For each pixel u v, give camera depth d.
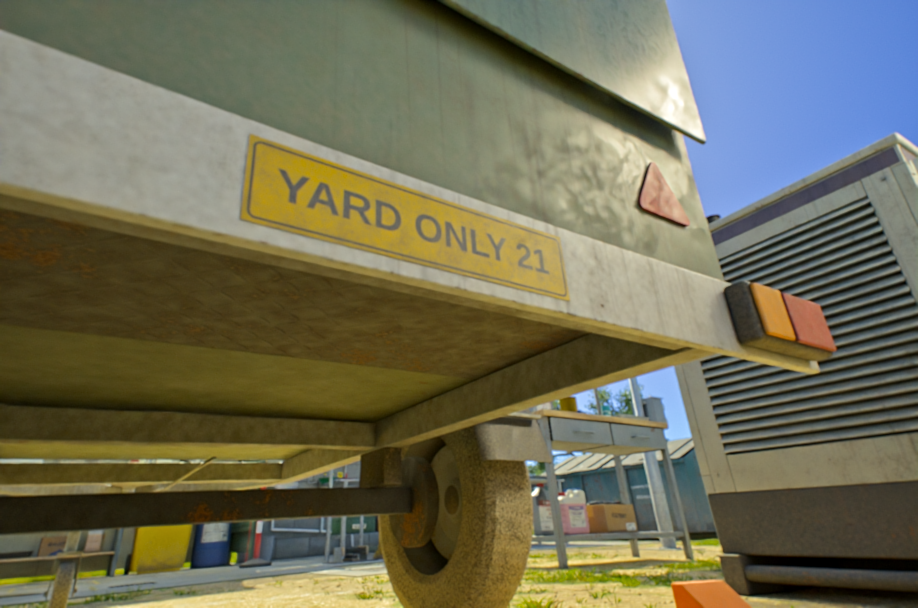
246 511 1.121
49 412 1.013
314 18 0.466
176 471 1.754
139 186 0.317
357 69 0.472
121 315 0.659
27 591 4.219
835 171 1.770
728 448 1.892
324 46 0.460
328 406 1.182
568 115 0.642
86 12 0.354
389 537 1.480
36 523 0.946
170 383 0.944
